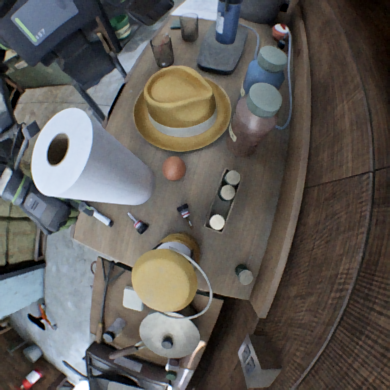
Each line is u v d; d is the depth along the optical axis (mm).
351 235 181
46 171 162
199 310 467
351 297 141
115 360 389
